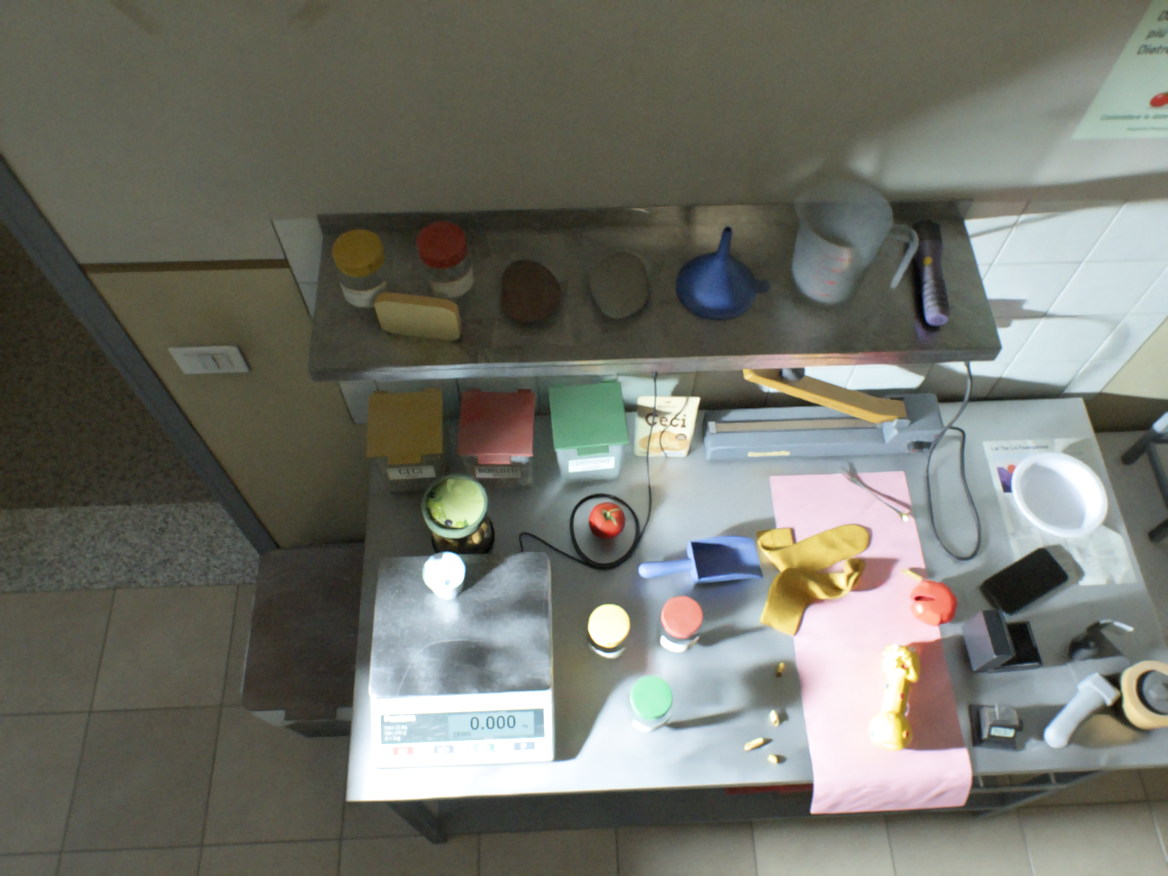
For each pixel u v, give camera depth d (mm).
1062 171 1383
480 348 1327
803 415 1822
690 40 1158
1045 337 1759
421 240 1281
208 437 1938
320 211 1385
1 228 3237
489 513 1775
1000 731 1557
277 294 1547
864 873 2316
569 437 1669
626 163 1330
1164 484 1894
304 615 2180
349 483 2145
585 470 1750
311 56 1153
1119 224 1491
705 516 1779
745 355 1329
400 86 1198
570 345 1332
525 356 1322
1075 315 1706
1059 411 1901
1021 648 1641
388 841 2334
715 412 1822
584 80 1203
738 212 1420
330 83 1189
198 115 1223
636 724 1549
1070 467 1817
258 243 1439
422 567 1611
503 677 1523
